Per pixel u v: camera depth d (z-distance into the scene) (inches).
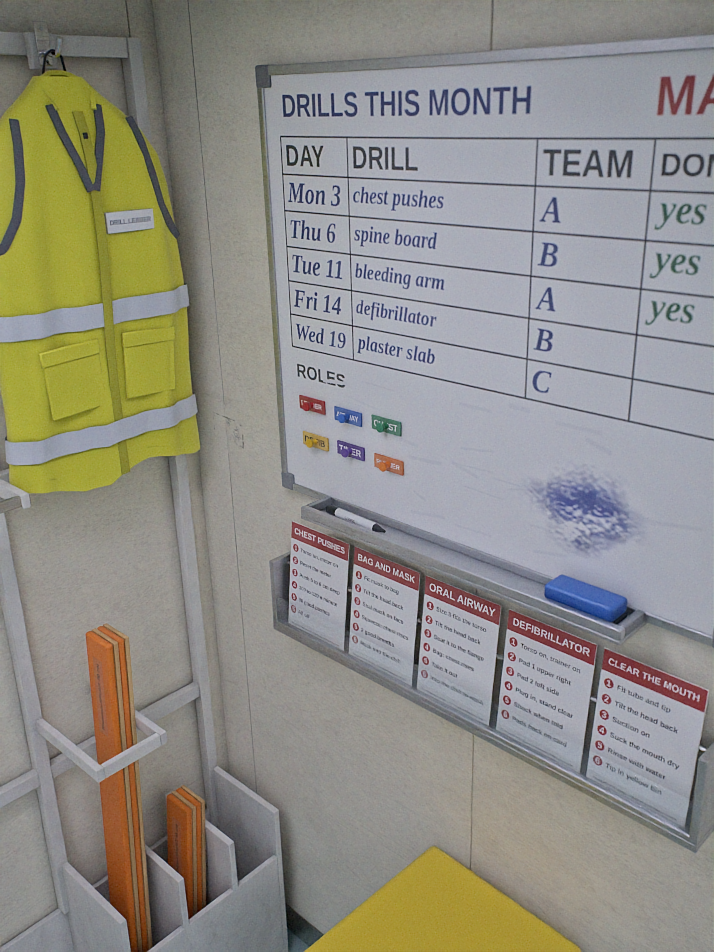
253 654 77.01
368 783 70.90
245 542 72.99
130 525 70.82
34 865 72.19
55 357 57.64
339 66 51.35
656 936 55.01
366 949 57.35
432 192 49.62
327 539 64.14
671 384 43.31
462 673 57.70
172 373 64.44
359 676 67.75
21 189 53.47
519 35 44.25
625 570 48.12
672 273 41.73
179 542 74.24
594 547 49.05
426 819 67.16
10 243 54.09
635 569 47.68
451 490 55.02
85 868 76.05
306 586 66.63
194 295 68.11
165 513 73.01
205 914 73.95
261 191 59.83
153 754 78.42
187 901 76.80
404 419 56.01
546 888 60.41
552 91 43.21
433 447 55.02
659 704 48.54
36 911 73.46
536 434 49.51
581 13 41.88
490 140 46.24
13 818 69.67
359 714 69.12
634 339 43.94
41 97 54.12
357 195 53.38
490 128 46.04
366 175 52.48
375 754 69.18
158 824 80.90
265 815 78.31
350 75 51.20
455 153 47.89
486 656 56.09
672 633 48.02
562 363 47.08
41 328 56.42
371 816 71.90
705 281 40.81
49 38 55.91
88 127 55.96
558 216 44.84
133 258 59.97
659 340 43.09
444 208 49.38
